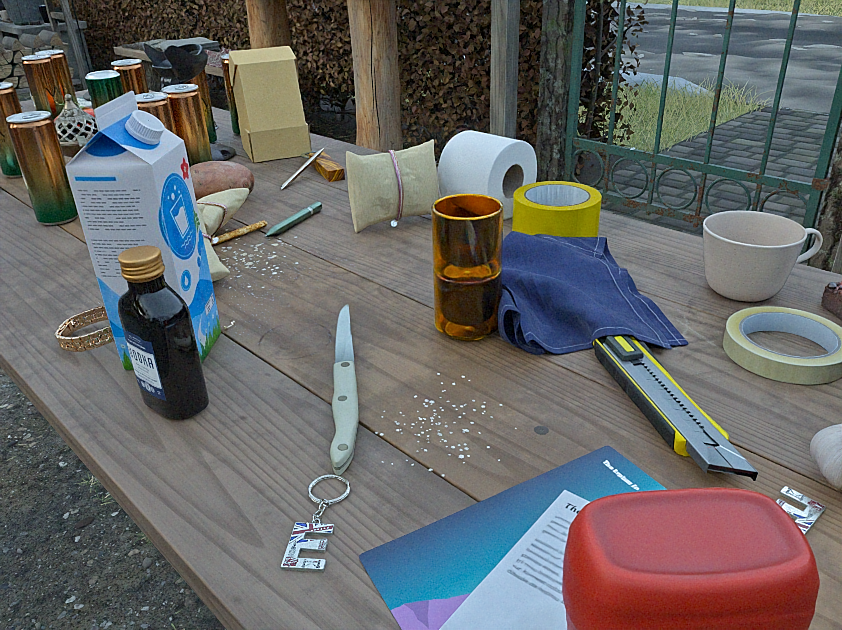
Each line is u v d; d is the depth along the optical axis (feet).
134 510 1.657
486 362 2.106
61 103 4.773
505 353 2.145
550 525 1.526
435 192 3.072
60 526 5.007
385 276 2.645
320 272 2.697
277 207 3.344
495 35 8.943
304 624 1.337
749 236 2.474
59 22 18.498
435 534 1.519
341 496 1.617
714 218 2.438
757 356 1.975
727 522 0.811
